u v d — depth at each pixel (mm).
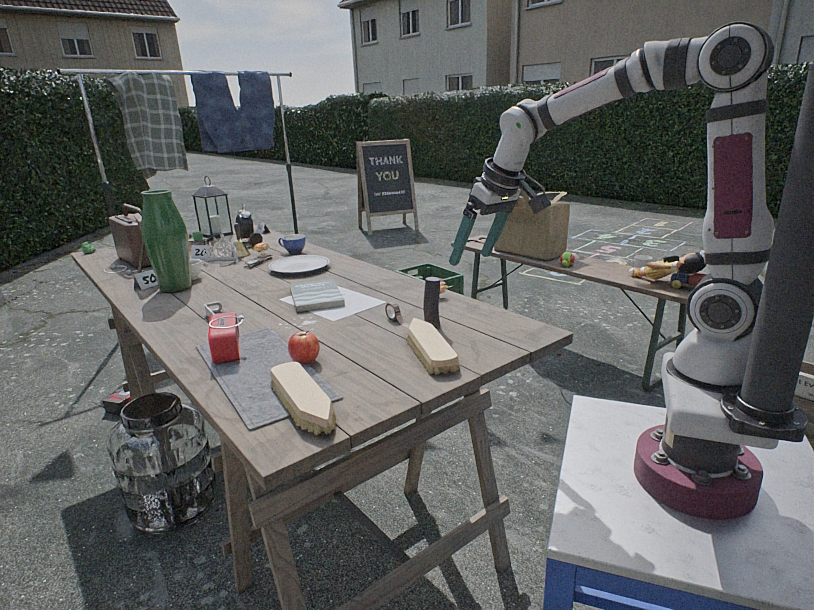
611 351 2762
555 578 700
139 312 1407
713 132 634
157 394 1693
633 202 6805
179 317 1363
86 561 1561
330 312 1359
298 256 1828
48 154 5286
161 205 1474
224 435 868
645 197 6691
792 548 676
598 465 843
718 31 595
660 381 2427
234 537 1305
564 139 7351
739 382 686
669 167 6369
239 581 1408
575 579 693
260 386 995
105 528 1685
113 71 3019
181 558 1560
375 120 10586
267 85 3570
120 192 6715
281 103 3688
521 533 1609
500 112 8110
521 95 7785
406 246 5015
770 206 5642
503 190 834
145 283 1603
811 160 517
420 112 9506
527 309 3368
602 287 3721
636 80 666
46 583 1492
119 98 3078
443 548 1319
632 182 6759
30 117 5003
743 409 627
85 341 3114
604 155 6976
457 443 2050
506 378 2526
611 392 2372
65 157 5574
